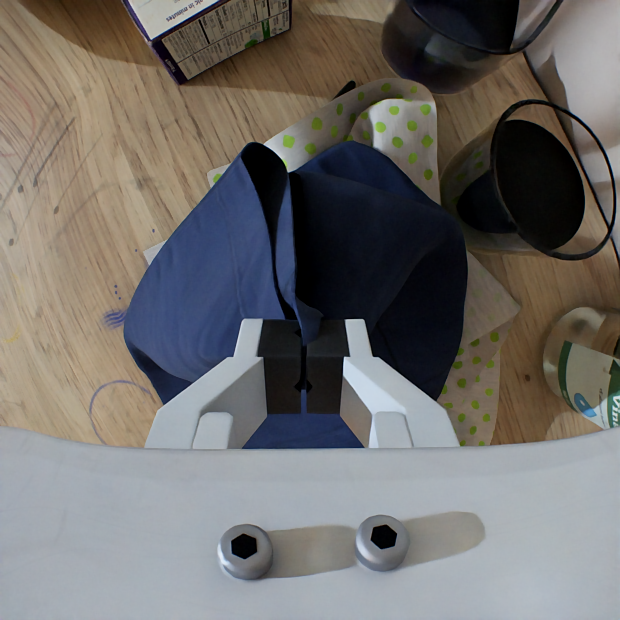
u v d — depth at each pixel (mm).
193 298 155
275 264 126
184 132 243
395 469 53
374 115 225
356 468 53
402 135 228
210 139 244
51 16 226
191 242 182
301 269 178
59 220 245
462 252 221
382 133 226
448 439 67
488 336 262
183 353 151
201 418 69
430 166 238
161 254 198
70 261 250
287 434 252
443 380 243
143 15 164
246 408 85
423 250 196
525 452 56
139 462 53
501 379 275
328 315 168
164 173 246
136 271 253
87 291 253
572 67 219
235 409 81
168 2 164
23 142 234
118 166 243
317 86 243
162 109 240
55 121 234
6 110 232
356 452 56
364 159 224
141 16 164
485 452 56
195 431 67
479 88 247
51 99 231
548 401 279
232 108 242
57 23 227
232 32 200
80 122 235
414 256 192
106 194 245
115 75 232
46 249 247
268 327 95
